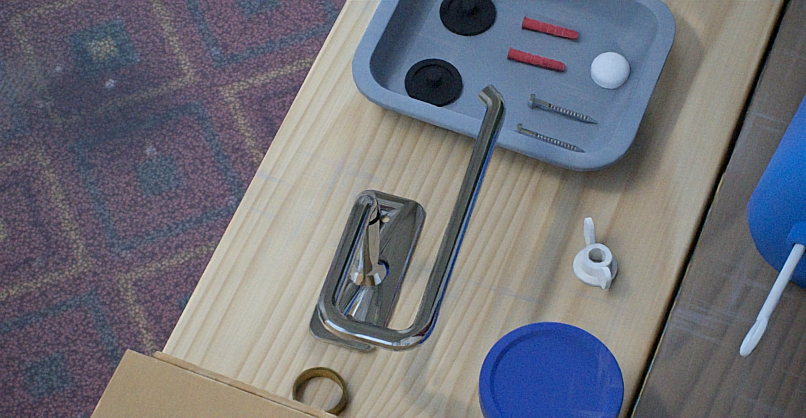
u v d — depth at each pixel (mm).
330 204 1097
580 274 1072
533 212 1096
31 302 1984
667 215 1096
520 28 1156
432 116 1097
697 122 1128
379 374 1043
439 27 1155
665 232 1090
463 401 1036
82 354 1955
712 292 1071
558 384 997
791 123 1056
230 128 2095
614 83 1131
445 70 1137
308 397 1036
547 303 1066
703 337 1057
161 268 2006
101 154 2076
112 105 2108
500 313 1063
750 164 1114
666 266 1079
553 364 1002
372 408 1033
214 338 1053
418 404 1034
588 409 990
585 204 1099
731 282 1075
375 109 1130
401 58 1142
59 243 2020
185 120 2100
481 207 1097
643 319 1062
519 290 1070
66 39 2152
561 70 1137
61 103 2109
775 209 1024
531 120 1122
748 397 1039
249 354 1048
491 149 1032
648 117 1130
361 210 1009
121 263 2009
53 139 2085
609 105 1128
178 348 1049
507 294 1069
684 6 1171
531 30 1155
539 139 1112
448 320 1060
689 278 1076
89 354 1955
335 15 2174
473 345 1053
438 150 1116
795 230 1016
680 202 1101
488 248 1084
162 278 2000
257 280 1071
